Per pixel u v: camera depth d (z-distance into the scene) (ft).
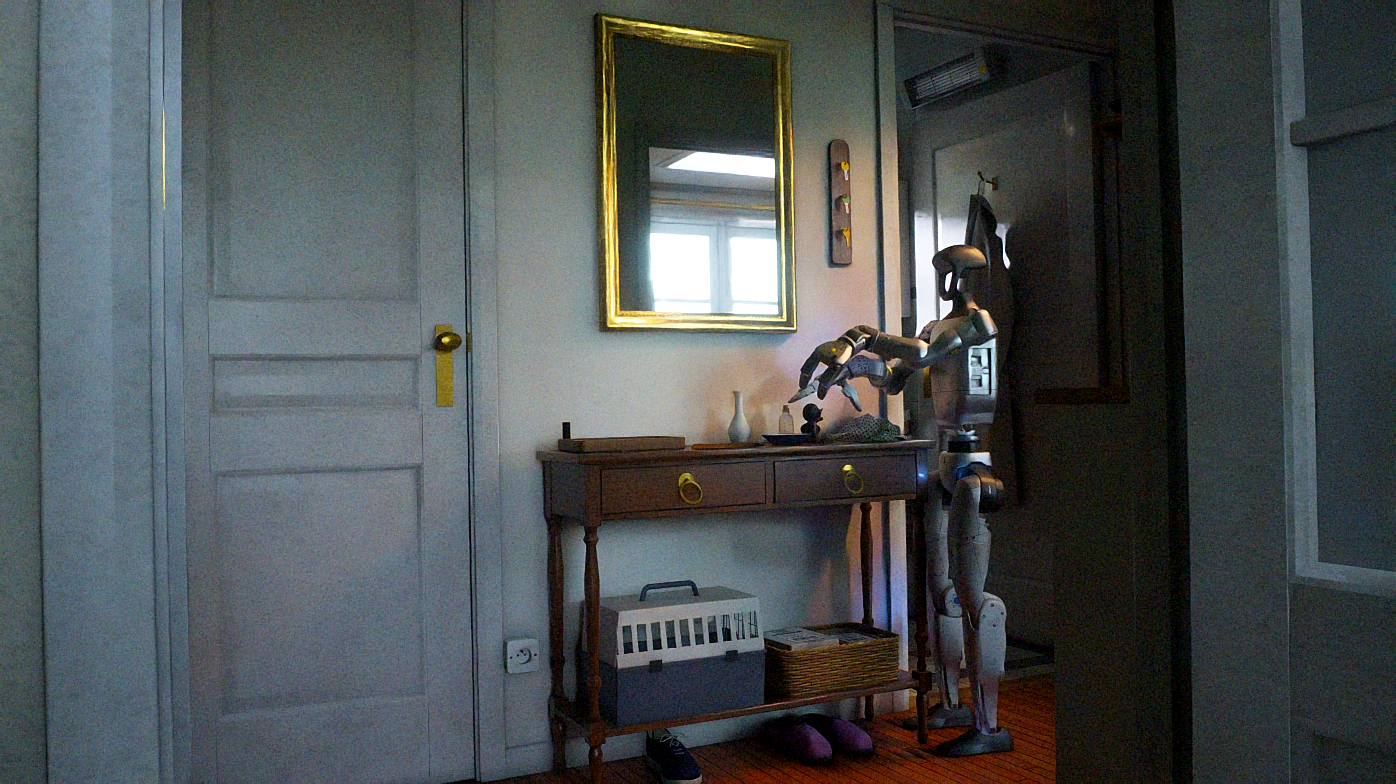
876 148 10.685
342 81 8.512
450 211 8.853
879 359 9.899
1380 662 2.964
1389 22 2.972
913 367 9.282
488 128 8.946
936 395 9.853
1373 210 3.029
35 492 2.168
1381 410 3.017
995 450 13.313
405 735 8.613
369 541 8.537
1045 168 13.061
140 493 2.216
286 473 8.293
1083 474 4.562
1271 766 3.276
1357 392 3.081
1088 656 4.544
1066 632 4.654
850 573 10.456
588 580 8.263
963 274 9.767
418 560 8.719
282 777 8.205
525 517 9.073
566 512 8.652
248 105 8.207
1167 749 3.761
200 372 8.017
